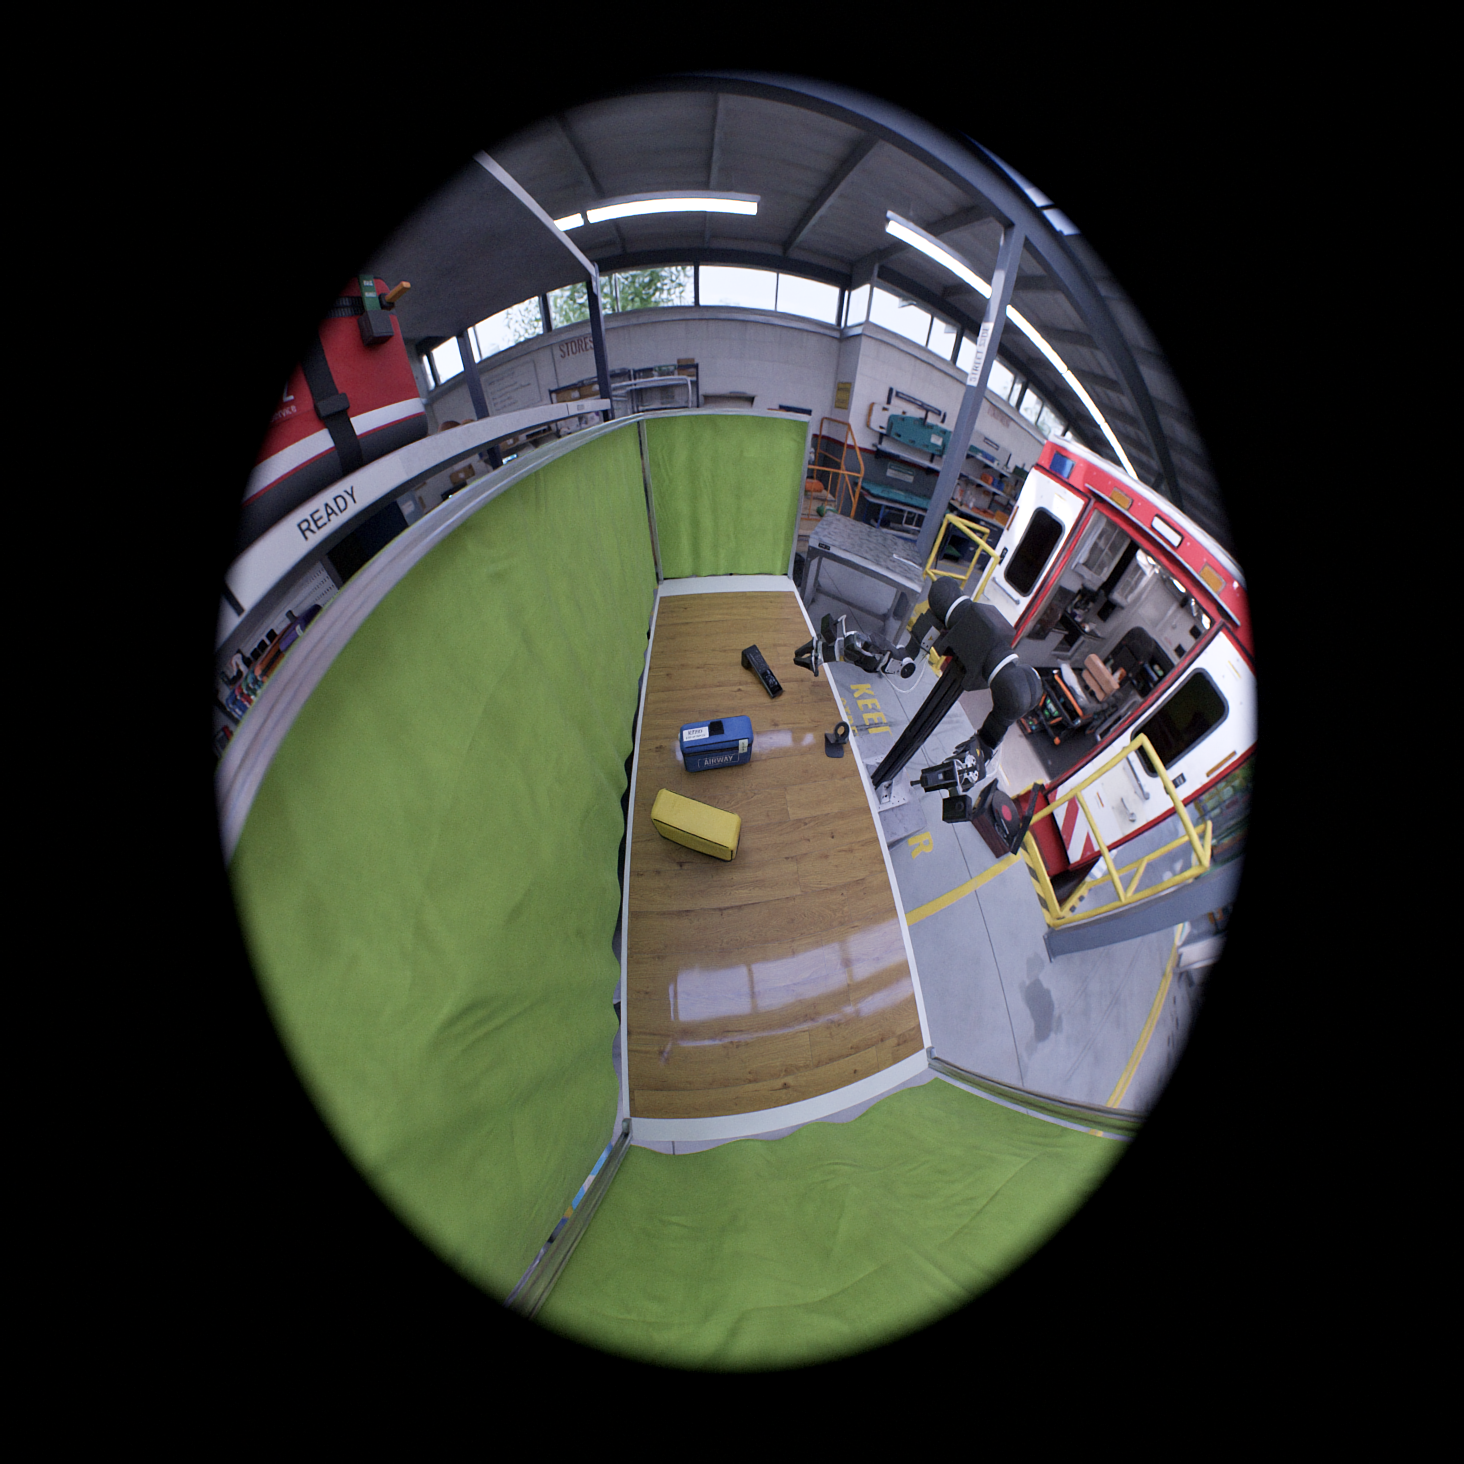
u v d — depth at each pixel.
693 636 1.056
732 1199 0.188
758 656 0.924
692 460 0.942
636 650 0.884
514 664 0.276
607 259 1.502
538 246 0.203
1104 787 0.987
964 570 3.846
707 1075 0.382
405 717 0.132
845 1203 0.150
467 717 0.204
